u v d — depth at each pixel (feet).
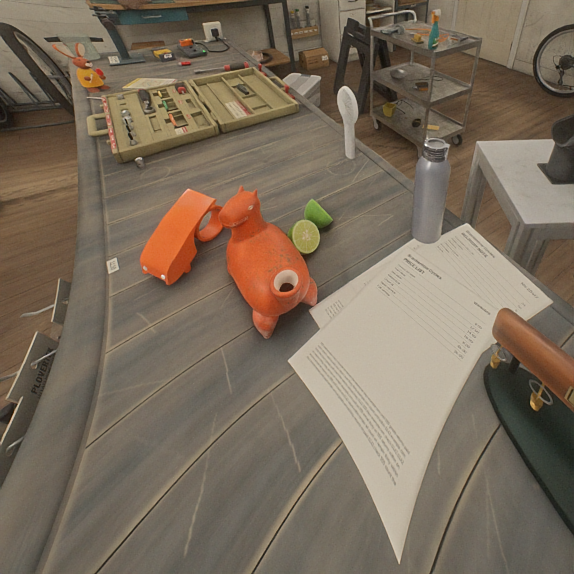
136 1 8.597
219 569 1.309
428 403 1.535
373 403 1.534
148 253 2.006
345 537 1.308
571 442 1.459
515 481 1.404
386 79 8.229
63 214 6.675
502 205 2.649
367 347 1.722
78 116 3.789
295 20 13.197
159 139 3.215
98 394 1.669
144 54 5.568
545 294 1.971
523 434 1.450
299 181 2.836
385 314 1.864
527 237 2.400
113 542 1.388
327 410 1.516
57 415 1.639
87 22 9.934
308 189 2.749
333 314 1.870
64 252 5.951
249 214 1.803
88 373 1.726
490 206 6.715
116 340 1.813
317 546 1.302
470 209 3.469
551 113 9.988
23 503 1.501
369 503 1.344
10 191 7.285
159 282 2.057
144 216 2.514
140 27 10.523
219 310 1.900
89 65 4.206
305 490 1.377
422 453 1.422
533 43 12.048
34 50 9.498
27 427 1.739
